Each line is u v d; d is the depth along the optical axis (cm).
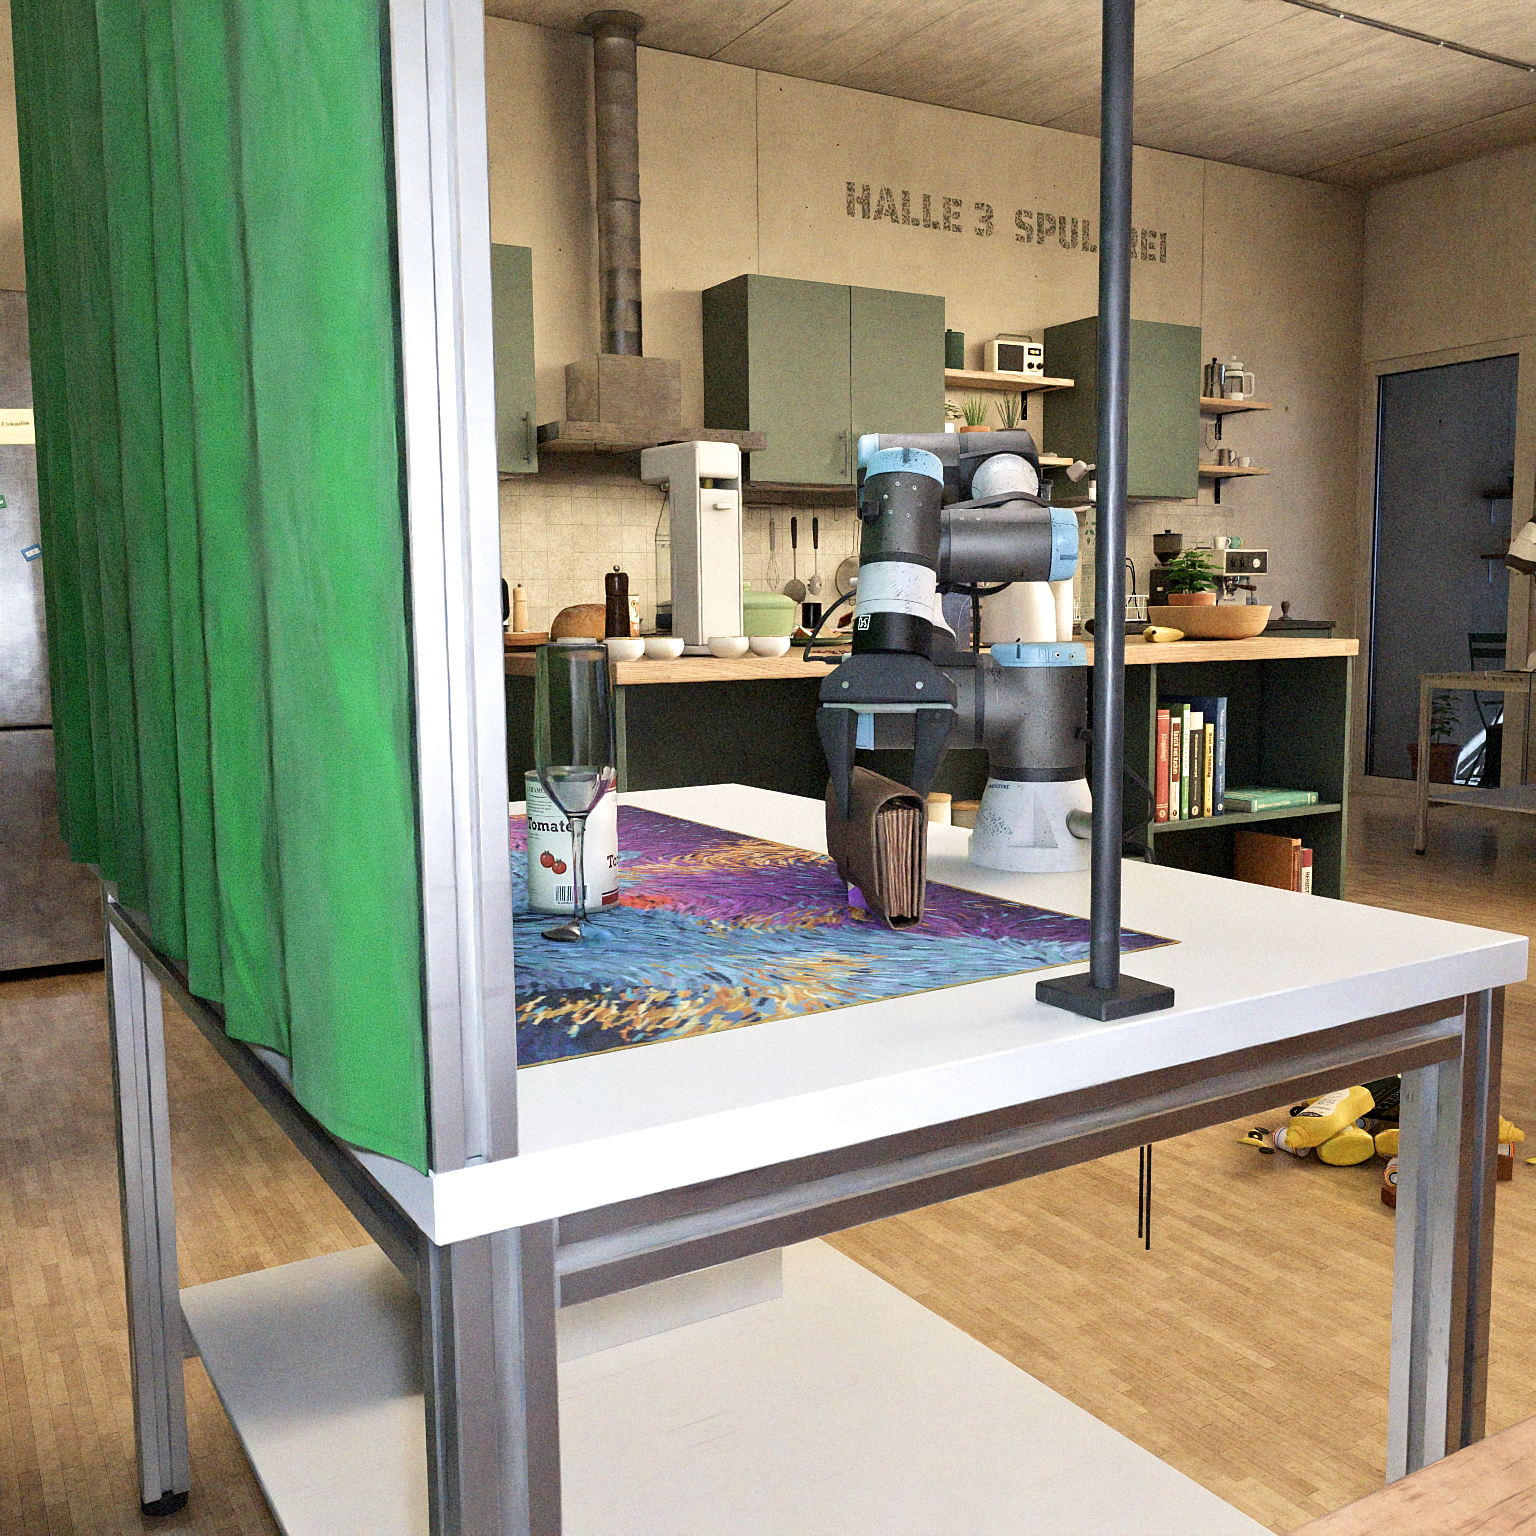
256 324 69.3
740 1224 73.6
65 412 139.0
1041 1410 141.5
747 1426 139.3
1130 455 630.7
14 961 401.6
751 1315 161.0
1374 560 756.8
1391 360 736.2
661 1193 70.9
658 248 549.6
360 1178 80.0
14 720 396.3
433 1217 64.2
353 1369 150.5
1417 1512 34.0
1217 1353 198.3
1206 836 381.8
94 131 115.5
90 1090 312.3
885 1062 78.8
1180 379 641.4
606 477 547.3
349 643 64.6
